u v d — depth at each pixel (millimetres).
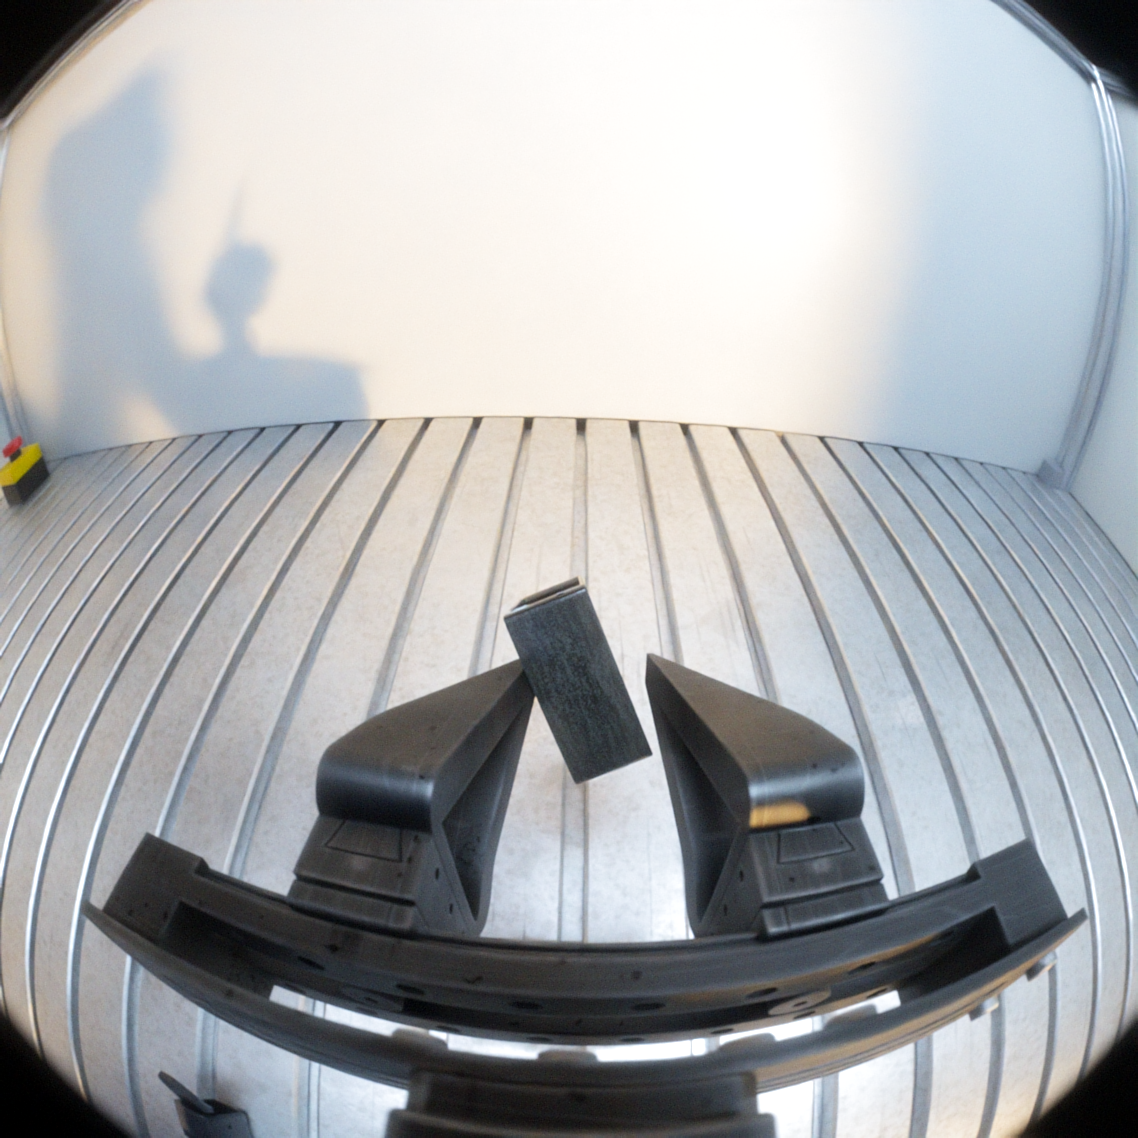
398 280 369
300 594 275
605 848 175
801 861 58
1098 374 322
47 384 376
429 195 322
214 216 304
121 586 269
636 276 369
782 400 432
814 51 213
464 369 423
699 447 417
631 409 446
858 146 268
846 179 292
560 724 116
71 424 422
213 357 398
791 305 374
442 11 205
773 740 76
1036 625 259
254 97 231
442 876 69
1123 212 165
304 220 324
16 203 172
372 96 256
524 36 230
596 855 173
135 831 147
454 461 392
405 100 263
